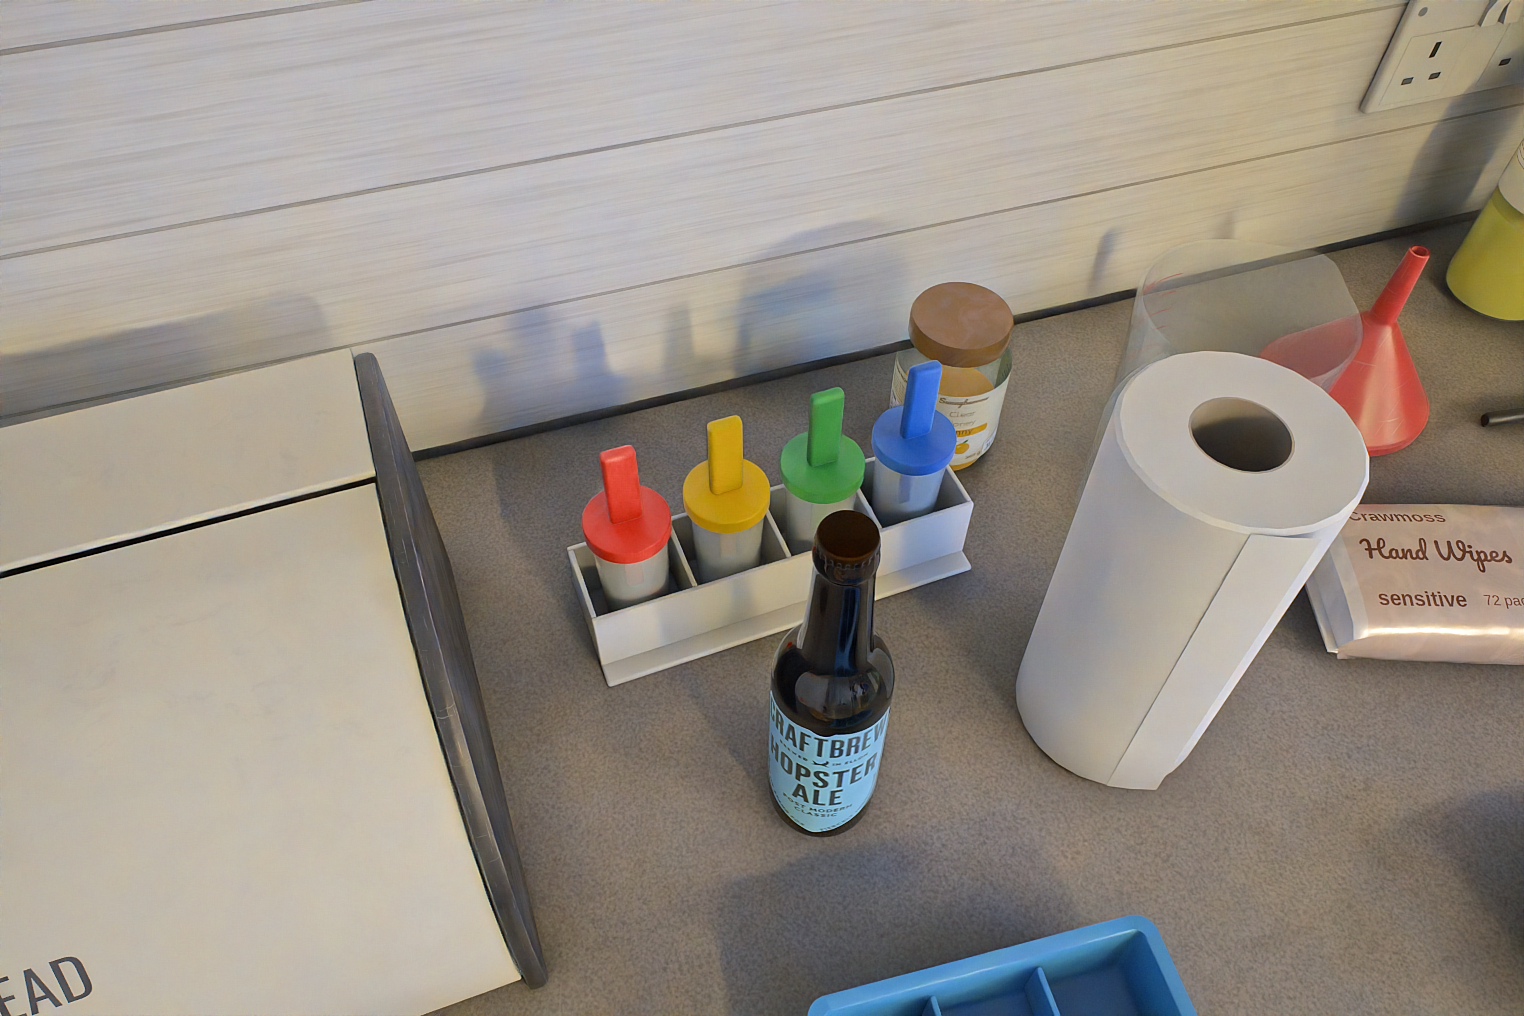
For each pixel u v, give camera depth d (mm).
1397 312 713
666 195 651
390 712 458
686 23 575
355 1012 494
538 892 563
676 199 655
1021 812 590
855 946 547
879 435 628
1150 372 477
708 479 608
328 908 460
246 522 481
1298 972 541
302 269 613
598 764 606
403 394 702
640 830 583
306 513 484
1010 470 737
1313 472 443
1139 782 592
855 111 648
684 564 628
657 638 639
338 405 519
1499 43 758
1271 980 538
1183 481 439
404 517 481
